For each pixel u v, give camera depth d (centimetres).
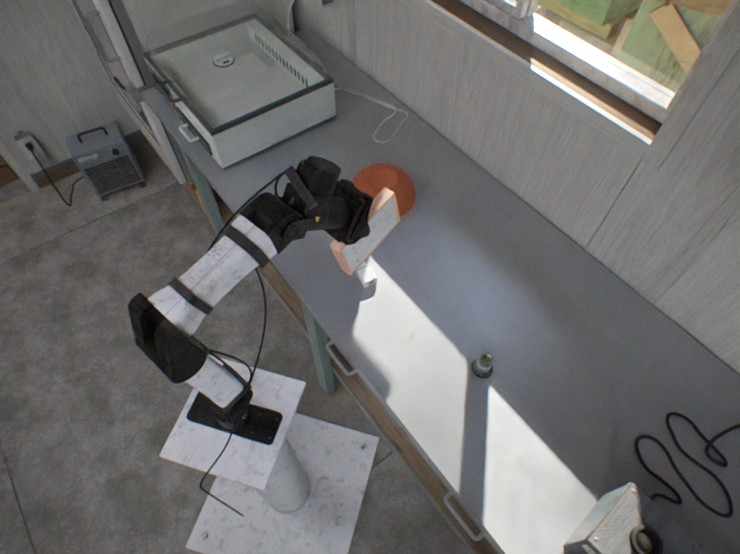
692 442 98.5
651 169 99.8
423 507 172.9
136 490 175.2
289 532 166.9
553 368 107.2
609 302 116.8
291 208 74.0
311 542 165.3
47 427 187.5
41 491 174.8
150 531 168.0
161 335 64.6
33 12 204.9
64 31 216.4
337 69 168.4
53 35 214.8
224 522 168.5
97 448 183.3
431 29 131.2
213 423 103.4
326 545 164.8
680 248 103.7
